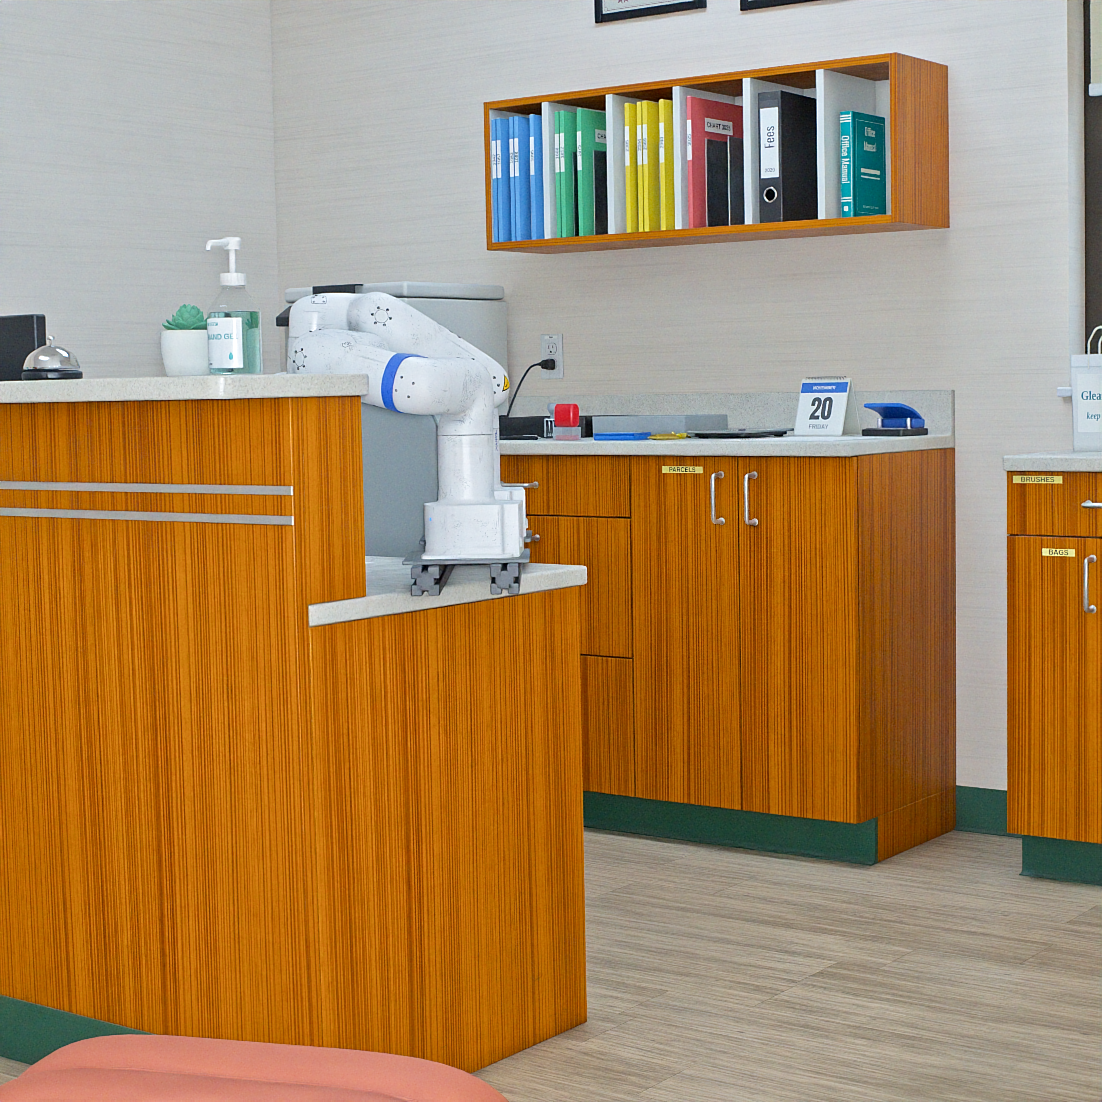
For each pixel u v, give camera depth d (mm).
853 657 4261
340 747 2821
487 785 3088
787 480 4321
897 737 4424
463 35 5341
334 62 5611
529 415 5287
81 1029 3070
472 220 5371
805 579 4314
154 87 5401
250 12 5675
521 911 3167
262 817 2811
